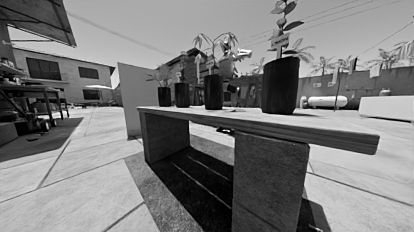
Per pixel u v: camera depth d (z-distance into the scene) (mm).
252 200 218
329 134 133
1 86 1470
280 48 274
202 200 441
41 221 347
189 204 423
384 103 2388
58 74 10098
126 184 520
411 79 4047
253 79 1232
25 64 8567
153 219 366
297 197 164
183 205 419
